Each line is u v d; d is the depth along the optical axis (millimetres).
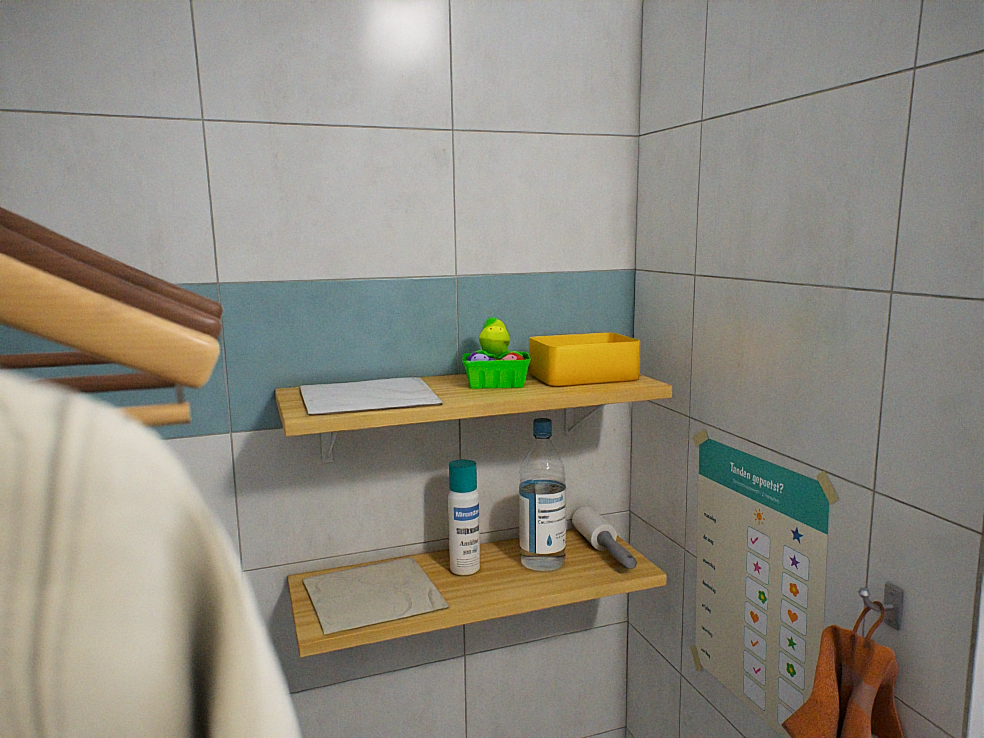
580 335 1358
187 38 1124
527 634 1512
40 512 157
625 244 1431
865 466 948
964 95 791
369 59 1215
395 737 1451
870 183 909
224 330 1212
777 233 1066
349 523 1342
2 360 562
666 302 1350
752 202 1111
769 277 1088
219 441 1241
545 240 1374
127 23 1095
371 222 1261
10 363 563
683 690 1400
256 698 178
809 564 1056
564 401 1178
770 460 1116
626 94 1377
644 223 1401
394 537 1376
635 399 1222
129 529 164
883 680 911
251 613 182
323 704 1387
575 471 1483
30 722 159
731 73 1136
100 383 480
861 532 963
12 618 159
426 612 1185
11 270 359
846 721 916
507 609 1210
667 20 1286
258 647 182
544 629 1523
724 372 1205
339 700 1397
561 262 1392
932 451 856
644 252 1409
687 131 1252
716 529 1257
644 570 1320
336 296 1263
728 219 1167
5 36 1051
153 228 1152
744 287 1142
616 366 1260
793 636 1099
